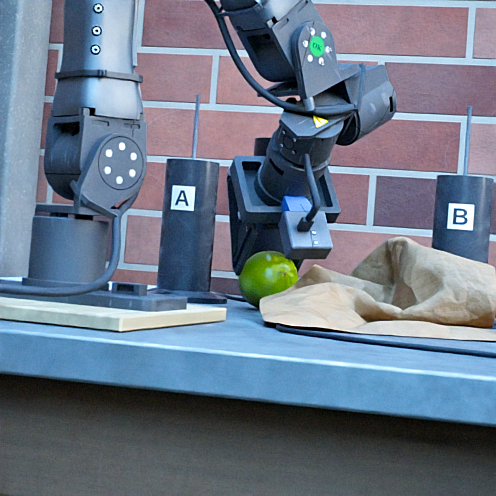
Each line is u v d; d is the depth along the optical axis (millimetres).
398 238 1102
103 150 897
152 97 1567
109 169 901
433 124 1479
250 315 1094
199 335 823
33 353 753
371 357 753
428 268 1042
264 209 1116
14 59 1509
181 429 769
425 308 1021
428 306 1021
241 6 1030
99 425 782
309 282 1112
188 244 1245
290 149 1078
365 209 1493
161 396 773
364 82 1100
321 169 1099
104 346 742
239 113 1538
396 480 735
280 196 1124
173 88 1561
